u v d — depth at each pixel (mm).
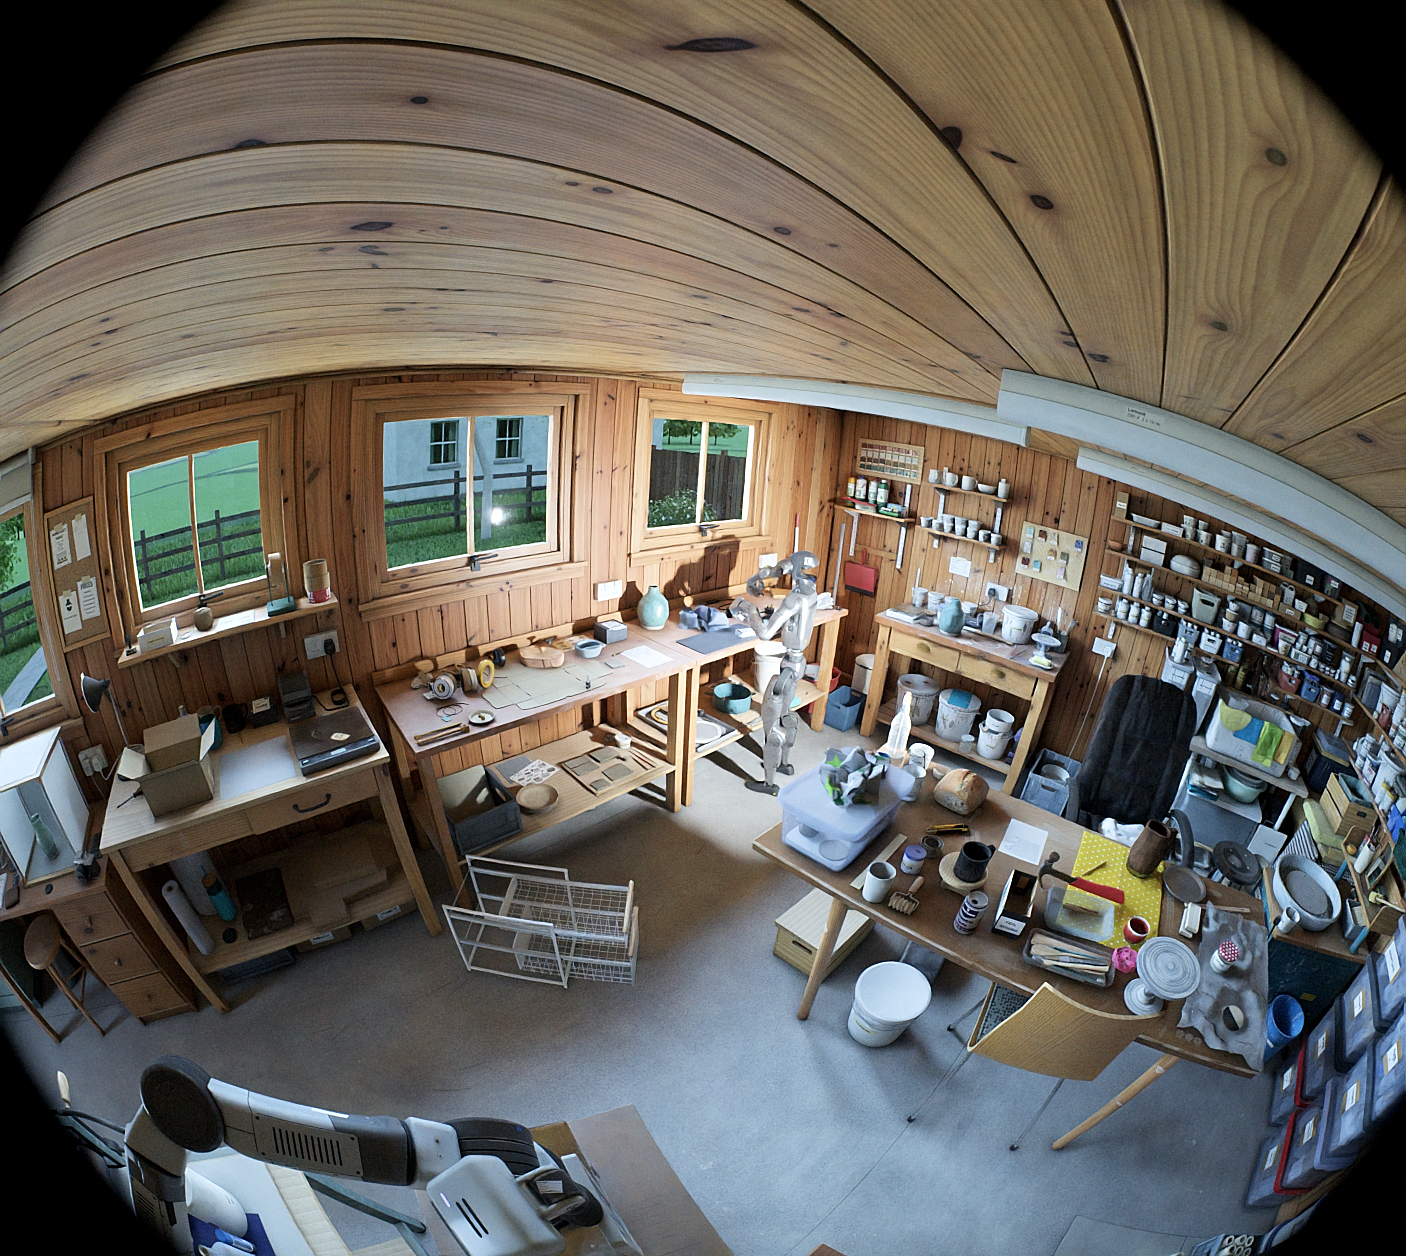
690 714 2664
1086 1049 843
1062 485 2885
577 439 2371
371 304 582
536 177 260
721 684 3398
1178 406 541
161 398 872
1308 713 1865
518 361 1811
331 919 1457
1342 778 1360
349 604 1823
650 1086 1369
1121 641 2823
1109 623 2862
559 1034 1517
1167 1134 812
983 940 1186
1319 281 90
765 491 3459
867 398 1727
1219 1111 770
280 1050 1039
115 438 819
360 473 1689
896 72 120
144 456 980
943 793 1734
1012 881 1322
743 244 421
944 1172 1000
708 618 2956
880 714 3725
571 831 2588
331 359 1118
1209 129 58
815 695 3551
